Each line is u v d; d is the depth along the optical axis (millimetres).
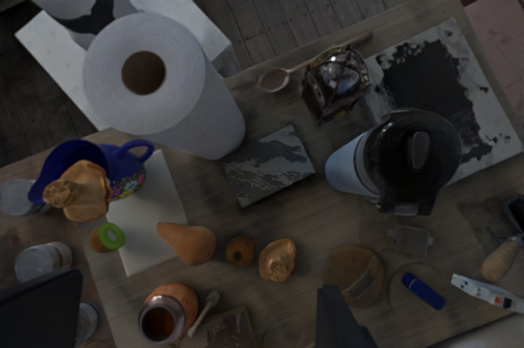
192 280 440
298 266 435
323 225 438
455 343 428
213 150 365
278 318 431
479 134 419
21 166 568
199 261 388
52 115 1372
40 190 337
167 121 223
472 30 451
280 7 1367
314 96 380
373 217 436
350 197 440
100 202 322
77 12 422
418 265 428
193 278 440
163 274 443
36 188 334
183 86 224
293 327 429
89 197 305
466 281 393
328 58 311
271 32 1359
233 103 355
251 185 424
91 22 444
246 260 411
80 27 447
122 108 225
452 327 420
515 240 383
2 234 560
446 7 455
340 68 300
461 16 453
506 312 419
